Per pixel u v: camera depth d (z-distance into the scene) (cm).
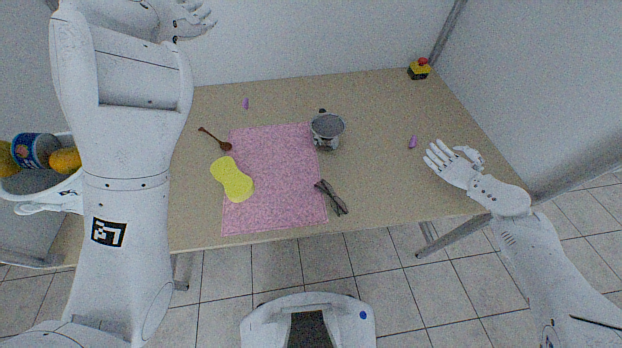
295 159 78.8
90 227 23.3
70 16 16.6
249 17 83.5
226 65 97.7
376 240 141.9
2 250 51.8
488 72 80.1
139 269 25.9
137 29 22.4
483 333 114.5
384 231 145.0
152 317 29.4
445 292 125.1
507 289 125.2
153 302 28.7
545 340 29.5
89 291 25.1
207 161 79.6
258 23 85.5
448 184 72.3
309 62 101.2
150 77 20.6
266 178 74.6
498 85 76.9
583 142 56.6
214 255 139.0
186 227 66.2
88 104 17.8
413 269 132.0
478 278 128.6
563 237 140.3
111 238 23.6
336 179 74.3
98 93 18.6
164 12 26.8
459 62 92.3
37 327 20.5
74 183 49.4
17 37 61.7
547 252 39.3
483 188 55.2
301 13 84.5
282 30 88.7
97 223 23.0
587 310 28.2
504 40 73.2
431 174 74.5
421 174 74.6
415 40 98.8
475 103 86.9
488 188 54.3
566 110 59.3
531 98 67.2
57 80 19.1
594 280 126.7
